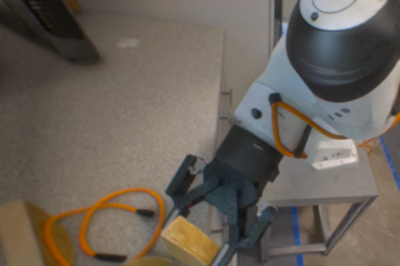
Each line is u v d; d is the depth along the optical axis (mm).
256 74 1080
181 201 293
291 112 269
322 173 775
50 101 565
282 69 273
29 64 612
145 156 532
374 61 166
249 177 275
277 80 270
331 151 756
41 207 441
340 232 1047
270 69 281
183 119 608
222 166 295
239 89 1131
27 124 524
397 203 1693
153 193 482
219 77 722
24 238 353
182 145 565
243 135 270
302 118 276
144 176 506
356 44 160
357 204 866
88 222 435
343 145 757
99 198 466
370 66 168
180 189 309
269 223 298
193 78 697
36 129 521
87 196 464
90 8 801
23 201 377
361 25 156
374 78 180
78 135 531
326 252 1322
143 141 552
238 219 285
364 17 156
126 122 571
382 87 201
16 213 367
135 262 396
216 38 827
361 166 822
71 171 485
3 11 693
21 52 627
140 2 802
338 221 1531
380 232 1543
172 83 670
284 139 279
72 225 433
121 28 756
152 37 763
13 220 362
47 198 451
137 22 788
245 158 269
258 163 275
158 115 600
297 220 1483
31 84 581
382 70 176
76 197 460
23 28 673
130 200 474
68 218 438
